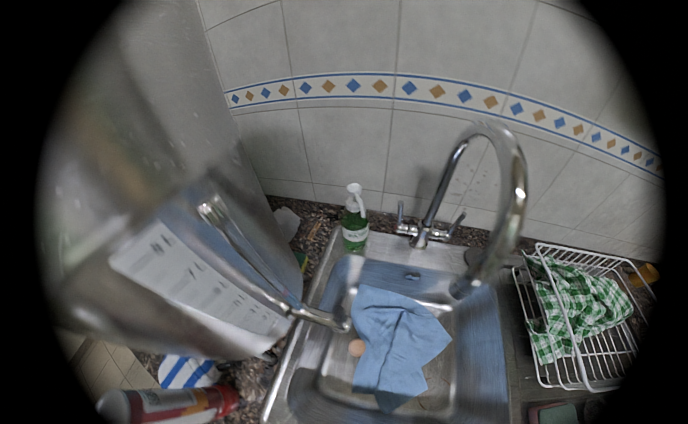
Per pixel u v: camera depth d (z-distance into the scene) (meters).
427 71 0.218
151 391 0.099
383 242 0.459
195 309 0.086
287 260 0.206
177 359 0.222
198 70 0.063
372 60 0.227
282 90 0.294
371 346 0.428
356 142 0.347
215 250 0.093
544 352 0.209
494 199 0.344
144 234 0.053
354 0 0.165
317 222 0.509
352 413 0.274
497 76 0.187
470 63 0.189
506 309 0.303
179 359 0.222
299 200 0.525
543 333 0.224
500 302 0.317
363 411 0.295
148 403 0.085
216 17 0.193
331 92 0.282
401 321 0.456
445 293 0.460
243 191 0.118
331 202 0.500
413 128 0.295
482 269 0.130
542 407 0.151
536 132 0.217
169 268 0.066
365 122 0.311
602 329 0.197
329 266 0.413
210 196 0.065
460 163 0.314
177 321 0.078
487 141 0.265
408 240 0.459
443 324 0.456
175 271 0.070
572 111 0.166
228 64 0.263
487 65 0.182
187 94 0.059
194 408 0.127
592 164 0.199
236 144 0.112
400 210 0.377
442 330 0.443
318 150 0.384
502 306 0.310
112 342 0.055
